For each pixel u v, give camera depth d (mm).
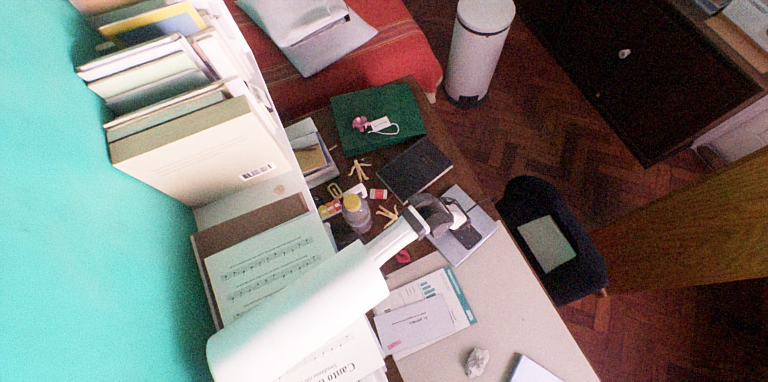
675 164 1995
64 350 294
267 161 612
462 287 1044
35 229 317
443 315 1007
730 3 1413
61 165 381
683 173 1974
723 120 1741
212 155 533
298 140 1164
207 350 423
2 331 255
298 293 457
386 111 1219
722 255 1042
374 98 1238
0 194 299
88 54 533
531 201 1139
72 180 387
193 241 575
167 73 517
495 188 1955
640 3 1625
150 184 528
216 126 482
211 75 579
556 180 1968
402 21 1692
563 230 1162
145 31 553
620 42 1803
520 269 1061
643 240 1341
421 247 1093
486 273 1058
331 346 514
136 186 503
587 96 2152
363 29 1596
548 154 2030
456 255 1069
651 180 1960
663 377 1598
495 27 1608
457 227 951
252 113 492
